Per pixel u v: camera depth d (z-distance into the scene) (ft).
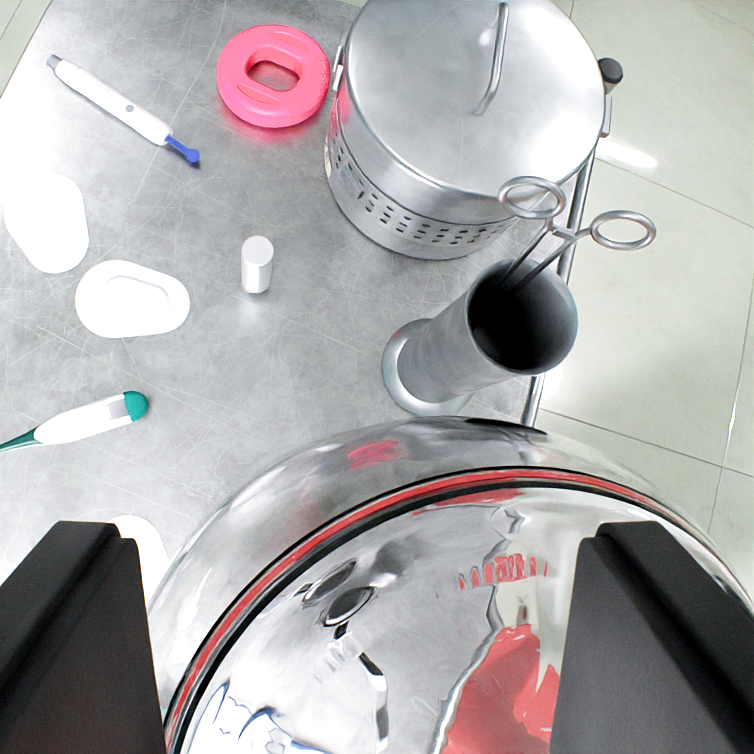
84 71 1.598
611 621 0.185
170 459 1.578
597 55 5.206
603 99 1.373
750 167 5.339
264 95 1.642
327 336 1.675
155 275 1.621
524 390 1.743
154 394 1.589
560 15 1.382
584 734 0.200
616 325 4.921
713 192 5.231
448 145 1.286
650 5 5.385
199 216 1.658
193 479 1.581
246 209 1.679
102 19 1.676
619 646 0.178
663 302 5.016
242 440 1.611
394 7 1.310
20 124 1.607
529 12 1.360
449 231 1.510
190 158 1.641
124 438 1.565
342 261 1.704
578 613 0.214
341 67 1.357
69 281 1.586
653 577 0.175
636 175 5.122
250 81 1.637
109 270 1.603
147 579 1.527
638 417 4.864
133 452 1.565
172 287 1.624
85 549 0.186
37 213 1.582
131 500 1.551
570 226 1.666
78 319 1.579
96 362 1.575
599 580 0.197
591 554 0.205
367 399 1.673
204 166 1.675
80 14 1.668
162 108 1.674
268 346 1.648
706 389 4.993
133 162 1.646
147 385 1.589
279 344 1.653
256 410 1.625
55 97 1.631
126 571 0.199
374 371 1.684
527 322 1.321
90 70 1.654
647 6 5.377
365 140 1.344
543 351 1.235
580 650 0.210
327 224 1.709
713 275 5.128
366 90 1.280
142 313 1.600
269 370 1.642
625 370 4.890
